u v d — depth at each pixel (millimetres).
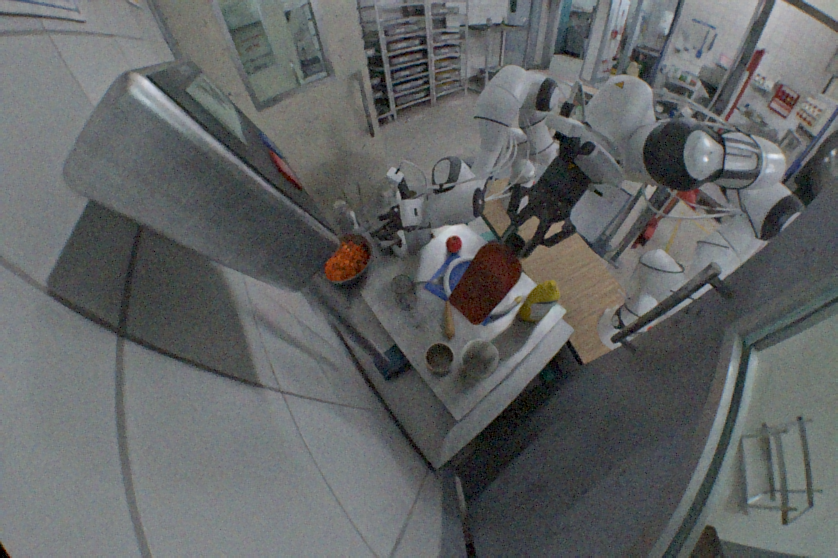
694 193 1313
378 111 3297
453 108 3242
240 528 75
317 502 144
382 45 2241
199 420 103
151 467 57
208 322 173
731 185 269
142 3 217
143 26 216
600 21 3001
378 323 844
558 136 255
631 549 109
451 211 559
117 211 60
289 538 95
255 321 275
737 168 208
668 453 166
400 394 708
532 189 388
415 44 2525
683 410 192
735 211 336
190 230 89
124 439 54
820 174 917
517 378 711
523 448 568
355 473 236
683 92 2698
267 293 380
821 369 773
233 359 180
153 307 115
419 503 321
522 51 4431
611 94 274
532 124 769
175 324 130
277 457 146
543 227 372
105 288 80
